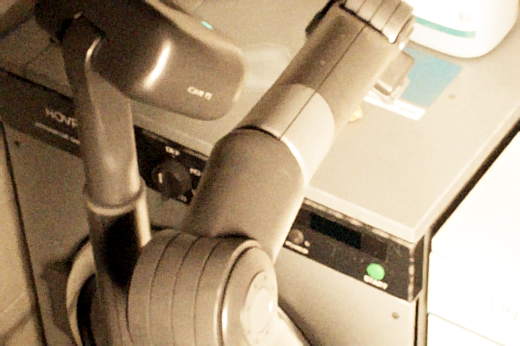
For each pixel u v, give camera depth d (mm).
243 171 1222
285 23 2154
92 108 1186
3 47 2136
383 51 1414
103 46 1147
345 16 1416
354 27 1400
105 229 1267
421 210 1859
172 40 1120
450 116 1990
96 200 1254
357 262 1926
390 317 1959
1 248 2480
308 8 2179
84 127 1205
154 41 1119
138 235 1281
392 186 1893
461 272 1824
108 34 1146
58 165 2198
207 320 1138
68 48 1166
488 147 1960
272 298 1194
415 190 1886
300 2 2191
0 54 2124
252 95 2037
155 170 2026
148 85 1126
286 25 2151
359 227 1884
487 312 1839
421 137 1960
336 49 1368
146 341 1171
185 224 1208
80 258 2236
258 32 2141
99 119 1194
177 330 1152
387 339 1990
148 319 1161
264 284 1178
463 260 1812
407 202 1870
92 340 2348
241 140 1241
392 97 1628
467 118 1985
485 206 1860
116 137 1217
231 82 1164
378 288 1932
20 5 2301
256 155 1231
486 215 1848
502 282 1798
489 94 2021
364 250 1904
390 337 1984
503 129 1986
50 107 2118
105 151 1217
